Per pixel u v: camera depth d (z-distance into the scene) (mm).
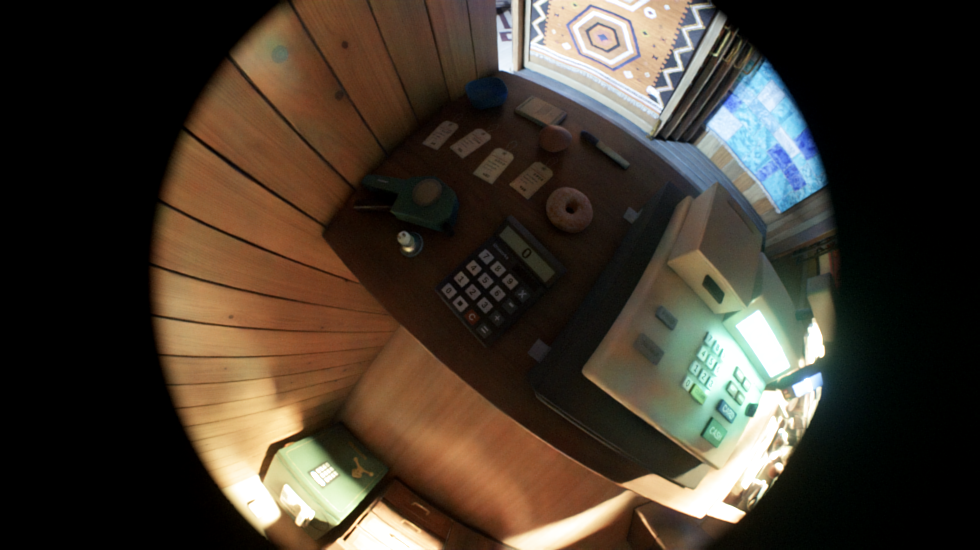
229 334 334
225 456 345
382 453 1170
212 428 290
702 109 1046
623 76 1142
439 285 426
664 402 235
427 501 1070
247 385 438
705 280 212
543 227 457
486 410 1214
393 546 565
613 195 465
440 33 345
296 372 668
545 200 468
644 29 721
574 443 371
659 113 1193
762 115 666
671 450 253
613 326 291
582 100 1513
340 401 1197
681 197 336
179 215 137
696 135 1316
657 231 326
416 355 1294
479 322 410
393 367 1284
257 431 537
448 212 427
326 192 432
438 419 1213
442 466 1146
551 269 407
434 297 441
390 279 452
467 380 408
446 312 434
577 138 499
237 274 311
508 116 521
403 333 1322
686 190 461
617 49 978
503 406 395
